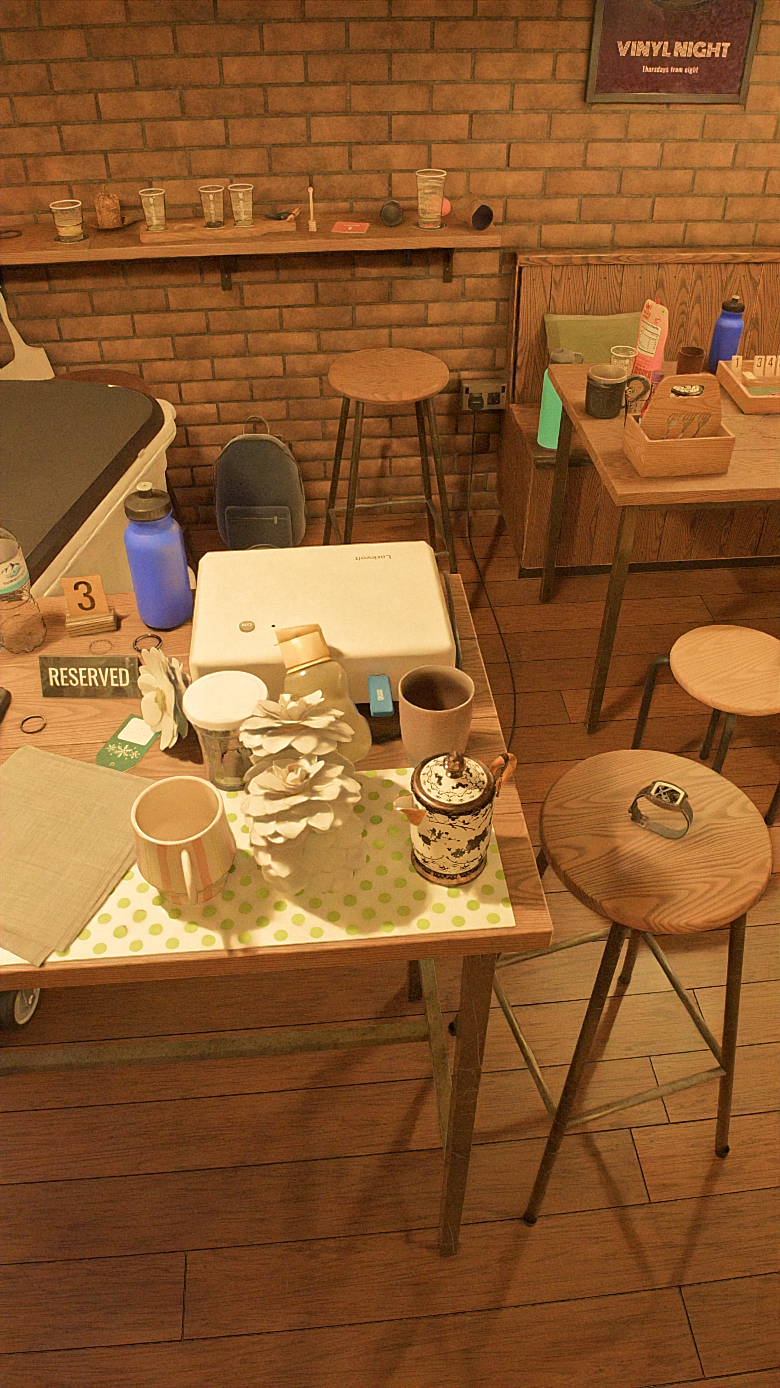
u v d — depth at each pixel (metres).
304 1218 1.625
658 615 2.950
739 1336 1.481
